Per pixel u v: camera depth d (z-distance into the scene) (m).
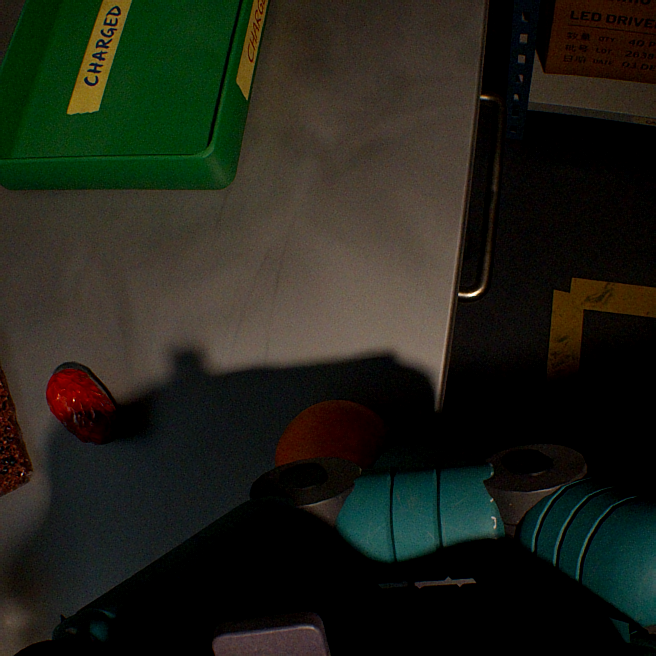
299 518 0.163
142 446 0.356
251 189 0.383
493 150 0.455
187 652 0.128
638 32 0.954
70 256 0.390
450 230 0.360
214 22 0.413
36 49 0.417
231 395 0.356
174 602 0.134
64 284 0.387
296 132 0.388
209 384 0.359
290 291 0.365
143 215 0.389
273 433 0.348
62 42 0.430
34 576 0.347
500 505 0.159
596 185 1.170
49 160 0.362
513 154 1.206
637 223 1.142
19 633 0.340
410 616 0.178
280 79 0.399
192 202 0.387
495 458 0.173
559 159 1.191
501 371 1.117
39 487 0.359
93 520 0.350
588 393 1.087
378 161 0.376
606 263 1.134
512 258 1.160
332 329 0.356
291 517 0.163
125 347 0.371
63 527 0.351
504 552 0.161
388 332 0.352
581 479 0.156
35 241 0.397
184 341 0.367
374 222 0.367
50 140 0.409
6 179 0.389
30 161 0.365
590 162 1.182
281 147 0.387
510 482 0.160
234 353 0.361
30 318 0.385
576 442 1.071
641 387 1.075
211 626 0.134
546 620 0.156
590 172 1.177
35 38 0.414
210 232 0.380
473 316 1.146
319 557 0.161
